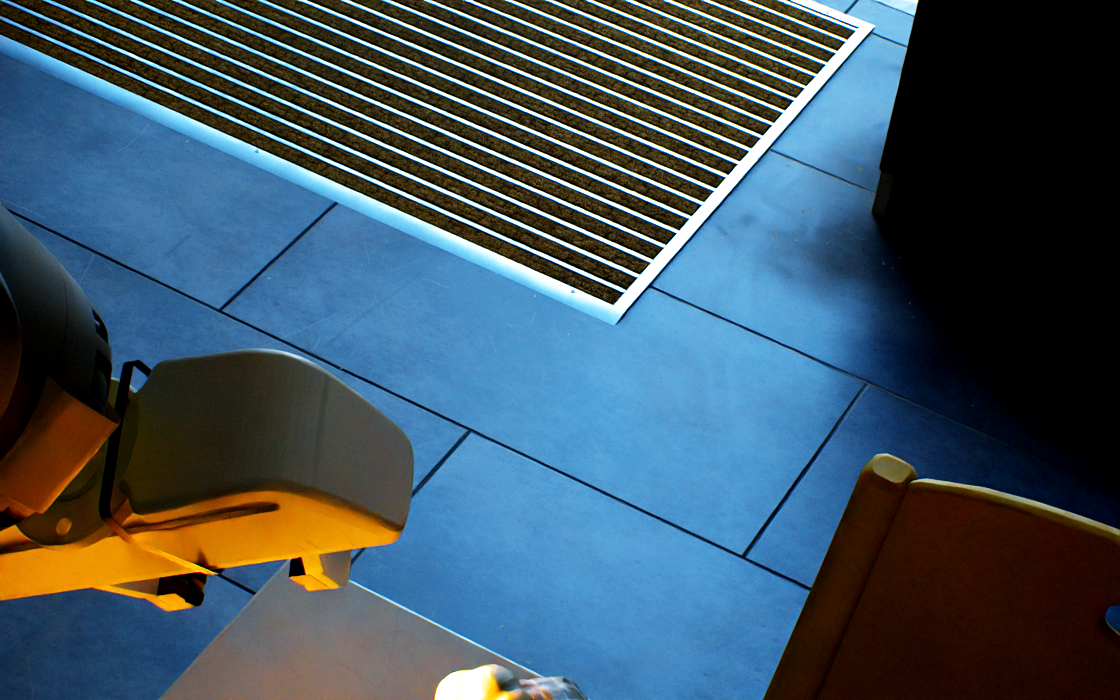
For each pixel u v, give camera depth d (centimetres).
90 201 259.1
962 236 271.2
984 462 243.7
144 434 80.1
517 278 257.0
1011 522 126.1
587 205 267.1
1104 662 127.6
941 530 127.6
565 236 262.7
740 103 284.8
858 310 259.4
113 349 242.1
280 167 266.4
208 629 216.1
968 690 131.8
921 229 271.3
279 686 115.3
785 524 234.1
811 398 248.1
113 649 213.1
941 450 244.4
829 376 250.9
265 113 273.4
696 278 260.4
